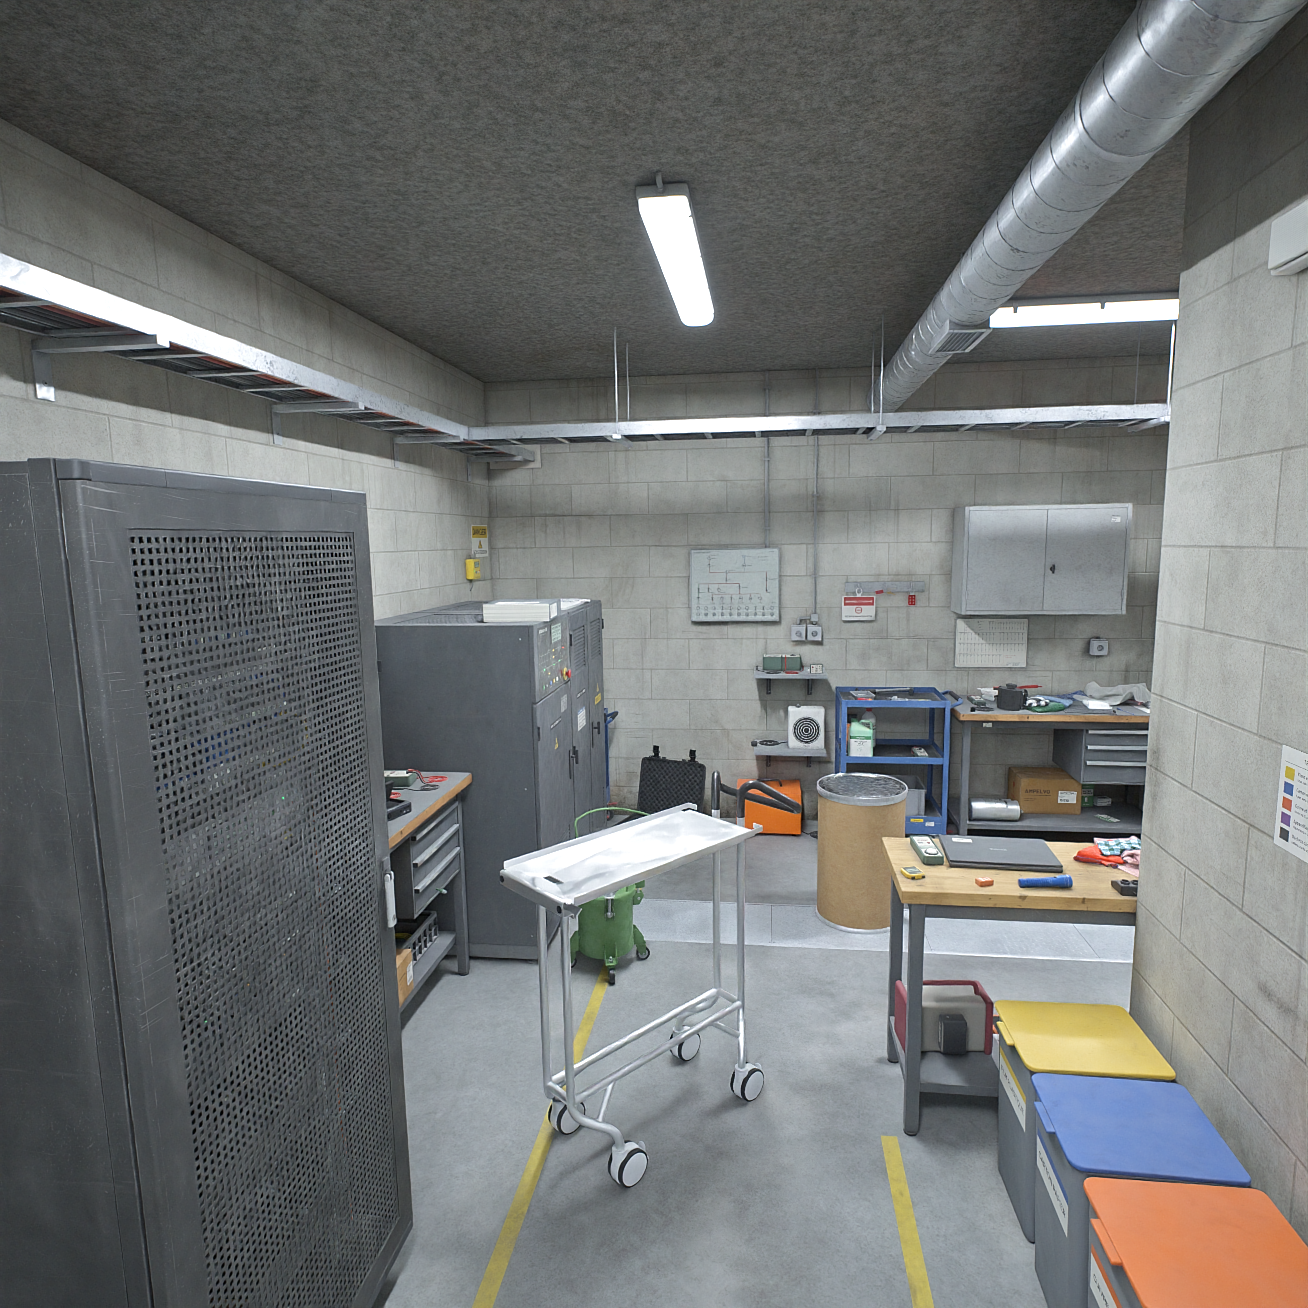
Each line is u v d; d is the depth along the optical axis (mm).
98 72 1766
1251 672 1794
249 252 2862
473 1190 2359
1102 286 3411
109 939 1177
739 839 2558
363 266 3024
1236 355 1855
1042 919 2410
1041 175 1833
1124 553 4646
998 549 4728
